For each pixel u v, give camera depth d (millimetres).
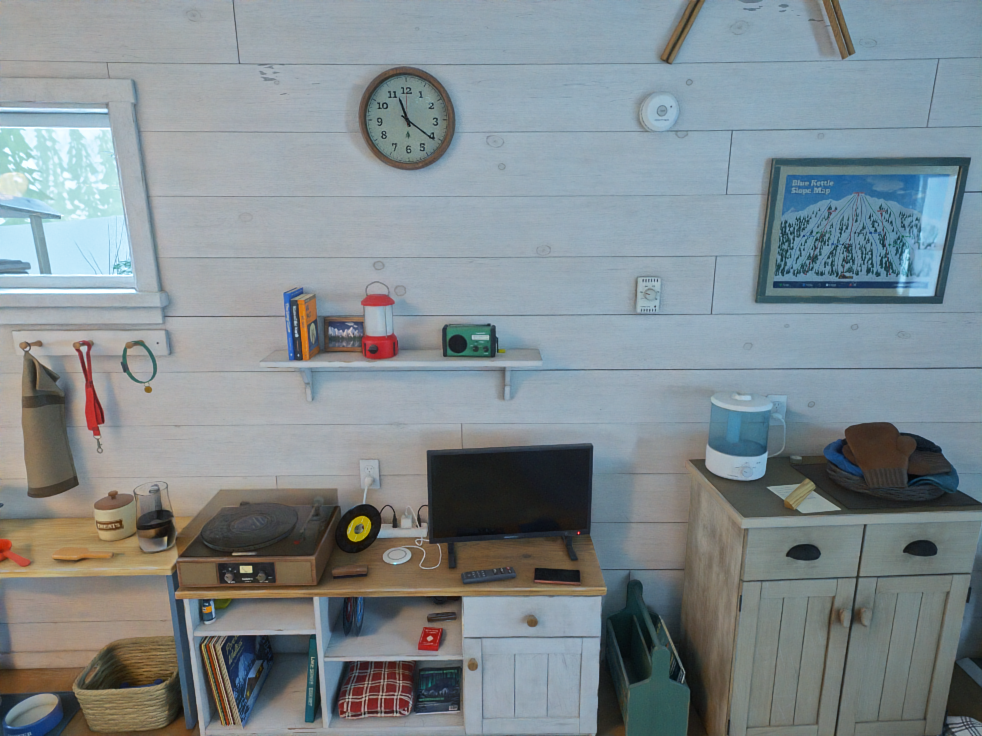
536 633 2020
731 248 2136
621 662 2188
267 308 2178
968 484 2353
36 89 1988
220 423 2281
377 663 2315
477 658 2041
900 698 2053
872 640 1990
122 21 1957
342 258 2137
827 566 1903
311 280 2155
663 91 2003
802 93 2017
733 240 2129
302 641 2464
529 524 2152
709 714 2164
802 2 1954
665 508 2373
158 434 2290
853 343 2220
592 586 1987
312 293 2166
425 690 2264
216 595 1975
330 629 2151
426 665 2403
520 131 2040
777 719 2039
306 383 2205
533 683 2075
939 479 1904
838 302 2161
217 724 2148
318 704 2201
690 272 2155
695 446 2311
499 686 2077
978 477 2346
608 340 2212
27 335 2177
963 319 2201
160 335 2179
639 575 2441
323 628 2061
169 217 2102
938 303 2164
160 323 2171
